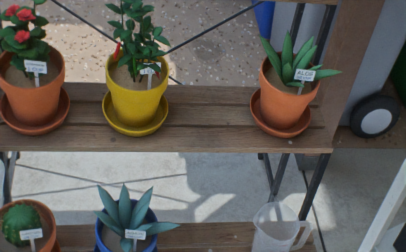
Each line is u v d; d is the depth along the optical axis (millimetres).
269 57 1334
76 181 1907
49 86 1246
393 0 1829
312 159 2048
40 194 1852
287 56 1393
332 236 1907
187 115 1438
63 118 1338
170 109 1444
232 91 1521
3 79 1233
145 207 1319
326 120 1926
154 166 1998
